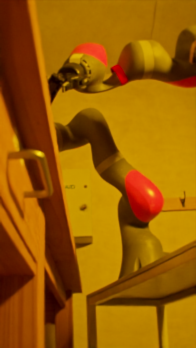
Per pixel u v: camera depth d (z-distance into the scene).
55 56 2.959
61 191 0.720
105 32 2.760
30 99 0.478
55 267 1.182
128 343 2.244
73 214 2.454
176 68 1.329
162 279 1.339
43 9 2.543
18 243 0.509
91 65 1.196
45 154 0.599
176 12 2.603
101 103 3.028
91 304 1.579
